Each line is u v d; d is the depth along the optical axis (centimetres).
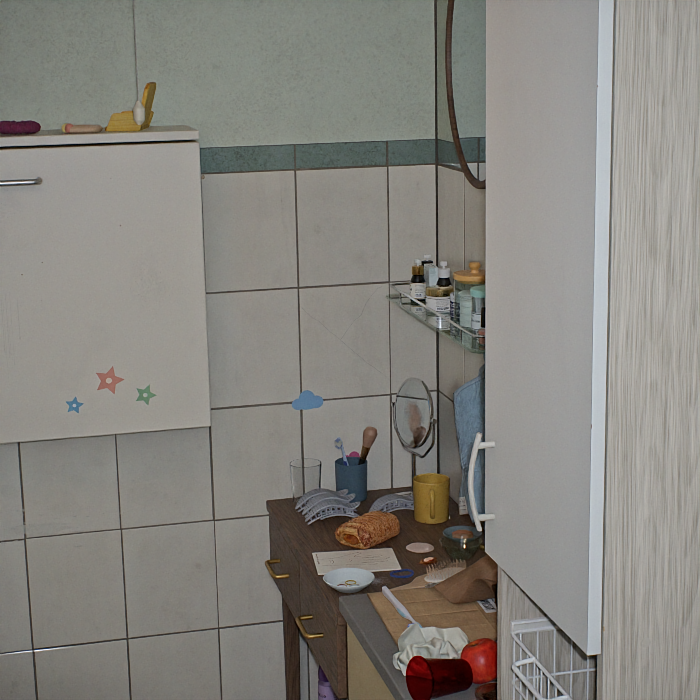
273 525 312.8
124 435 308.4
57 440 305.2
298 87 302.0
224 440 314.0
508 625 191.1
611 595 156.7
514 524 177.6
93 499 309.7
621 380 151.6
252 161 302.9
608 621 157.2
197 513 316.0
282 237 307.8
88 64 290.8
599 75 144.2
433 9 305.4
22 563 308.9
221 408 312.5
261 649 326.3
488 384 183.4
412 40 305.7
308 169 306.2
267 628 325.6
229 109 299.5
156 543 315.2
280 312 311.1
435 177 313.2
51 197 275.8
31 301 279.0
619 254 148.6
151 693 322.2
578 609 159.2
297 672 324.0
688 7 144.8
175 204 281.8
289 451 318.2
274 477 318.6
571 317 155.2
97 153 276.2
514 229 170.3
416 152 311.0
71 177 275.9
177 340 287.5
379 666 227.4
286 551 299.9
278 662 328.0
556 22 153.5
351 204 309.9
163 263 283.6
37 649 313.8
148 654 320.1
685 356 152.8
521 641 190.5
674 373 152.9
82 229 278.5
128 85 293.5
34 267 277.8
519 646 192.2
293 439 317.8
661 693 160.8
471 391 283.6
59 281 279.5
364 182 309.6
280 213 306.6
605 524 154.8
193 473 313.9
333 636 260.5
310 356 314.8
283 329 312.1
